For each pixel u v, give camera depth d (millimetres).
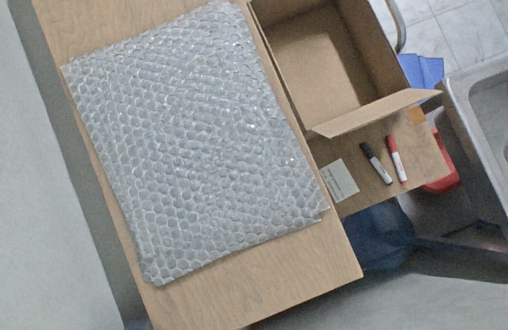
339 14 1038
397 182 993
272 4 924
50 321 288
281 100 376
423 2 1882
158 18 384
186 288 355
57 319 298
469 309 937
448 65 1848
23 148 351
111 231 480
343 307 1303
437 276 1240
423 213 1565
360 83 1018
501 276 1049
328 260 359
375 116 735
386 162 999
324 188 367
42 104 430
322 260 359
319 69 1021
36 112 407
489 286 1018
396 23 1012
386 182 982
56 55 378
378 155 1001
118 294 425
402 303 1137
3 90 358
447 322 917
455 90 949
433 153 1004
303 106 1008
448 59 1851
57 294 311
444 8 1880
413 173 997
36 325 271
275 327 1379
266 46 858
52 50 378
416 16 1874
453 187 1478
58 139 435
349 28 1014
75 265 358
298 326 1295
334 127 772
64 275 333
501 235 1387
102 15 383
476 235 1507
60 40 380
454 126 979
